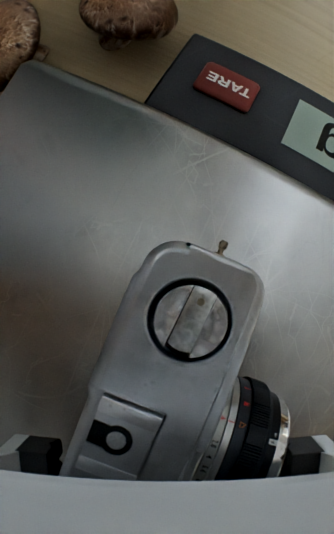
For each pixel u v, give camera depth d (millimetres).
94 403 100
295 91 184
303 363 162
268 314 162
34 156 161
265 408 118
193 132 161
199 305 95
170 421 98
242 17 201
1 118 161
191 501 69
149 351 98
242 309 98
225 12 201
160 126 161
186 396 98
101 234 161
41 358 161
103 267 161
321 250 162
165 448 98
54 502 67
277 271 162
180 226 161
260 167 162
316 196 162
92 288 161
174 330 95
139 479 98
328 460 107
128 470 99
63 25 200
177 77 177
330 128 181
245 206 162
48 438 124
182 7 201
